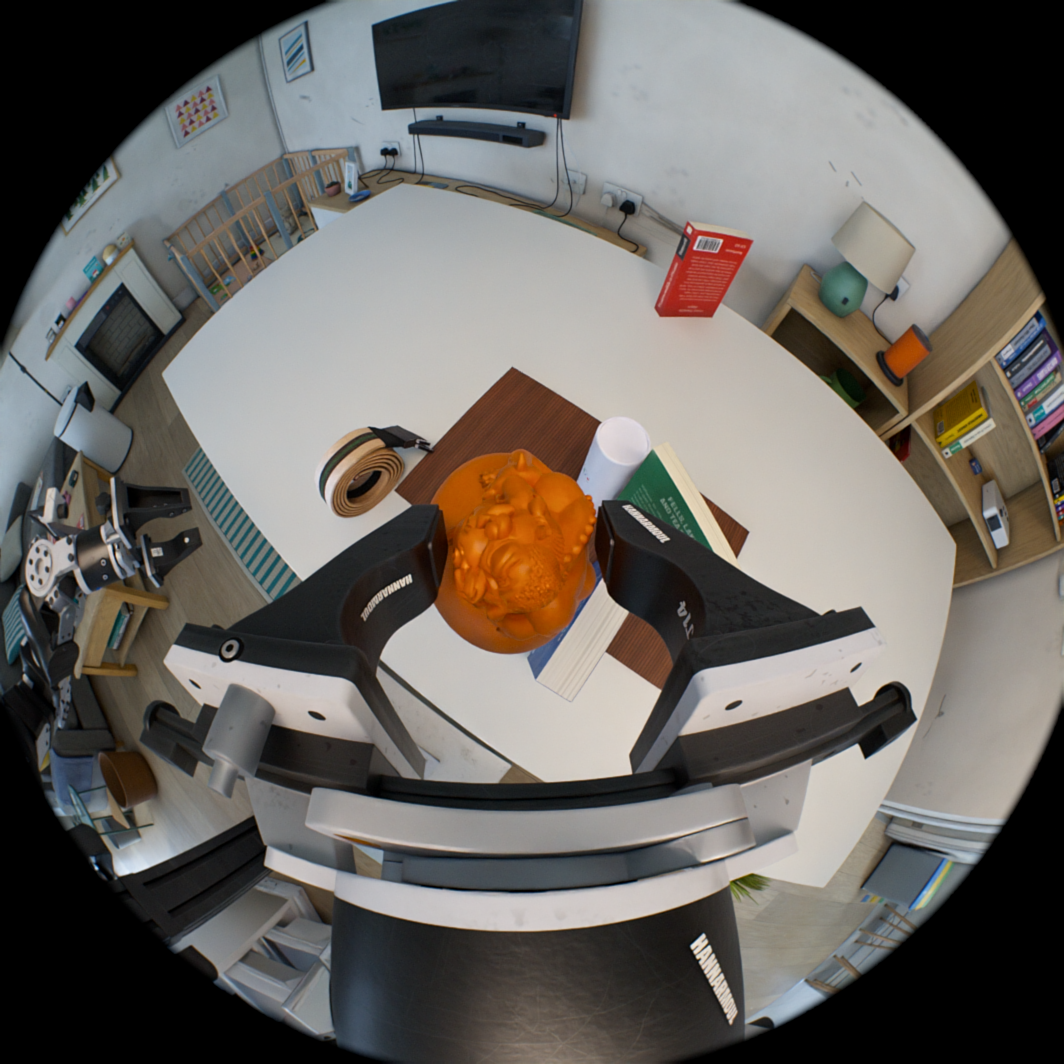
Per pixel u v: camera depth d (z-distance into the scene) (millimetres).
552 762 377
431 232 633
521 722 390
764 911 760
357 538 441
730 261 445
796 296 610
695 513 255
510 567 91
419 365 519
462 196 691
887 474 517
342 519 447
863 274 441
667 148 644
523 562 91
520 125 779
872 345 601
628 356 539
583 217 1065
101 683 870
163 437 1291
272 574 1142
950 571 466
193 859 122
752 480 489
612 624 231
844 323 608
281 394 500
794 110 285
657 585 91
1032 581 272
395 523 101
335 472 354
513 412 495
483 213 661
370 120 927
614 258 620
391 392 503
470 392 507
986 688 335
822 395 554
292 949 411
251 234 1661
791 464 502
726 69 277
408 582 93
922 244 328
